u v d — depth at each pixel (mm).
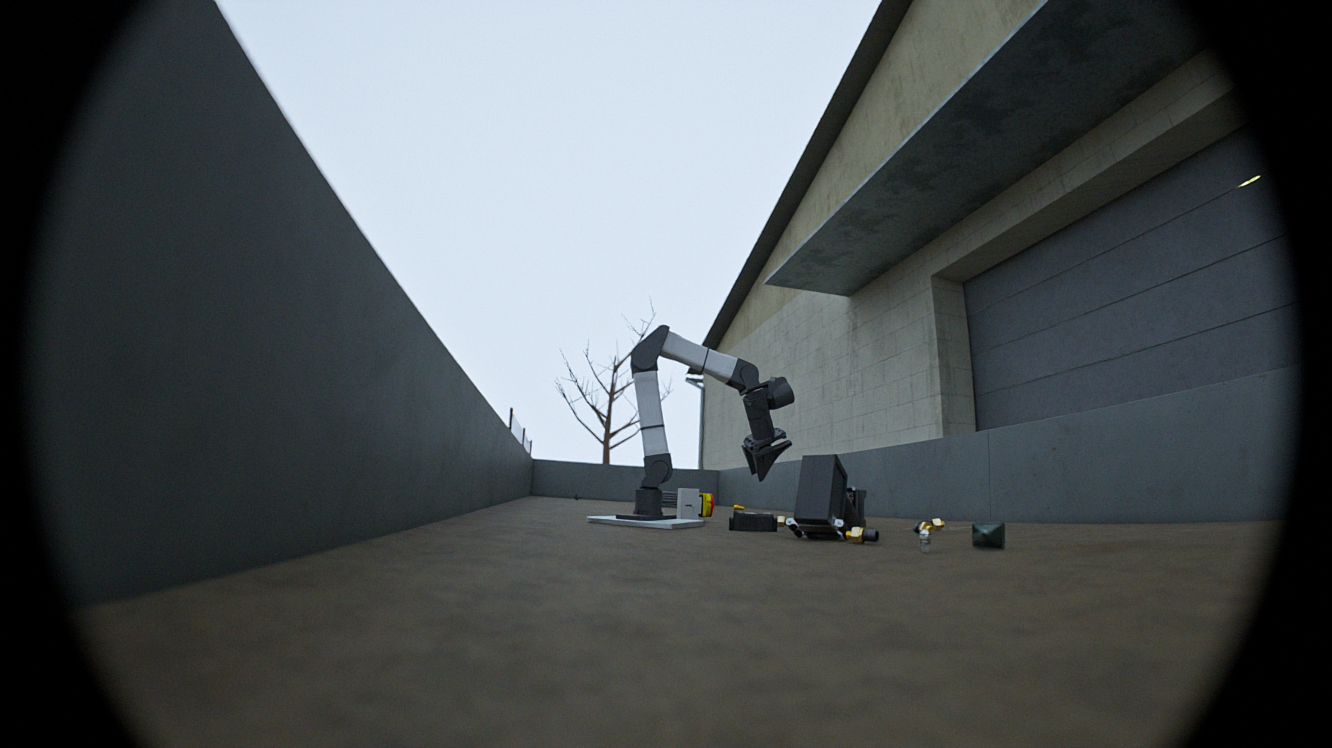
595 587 382
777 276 5648
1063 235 3433
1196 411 814
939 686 171
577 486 3970
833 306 6443
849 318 6028
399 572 354
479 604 290
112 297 156
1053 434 1213
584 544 687
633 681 186
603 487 4005
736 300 10100
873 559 598
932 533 950
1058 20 2028
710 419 11543
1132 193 2791
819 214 6980
